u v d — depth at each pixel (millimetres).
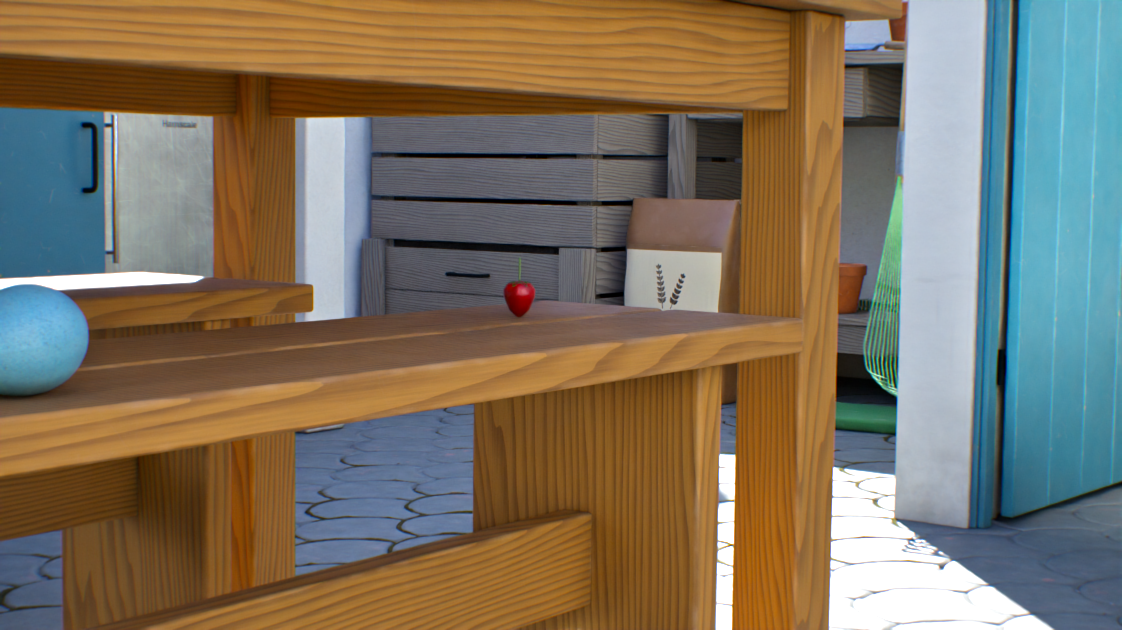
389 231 4783
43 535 2663
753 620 1622
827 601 1643
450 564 1322
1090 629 2192
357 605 1241
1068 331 2957
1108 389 3109
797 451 1583
